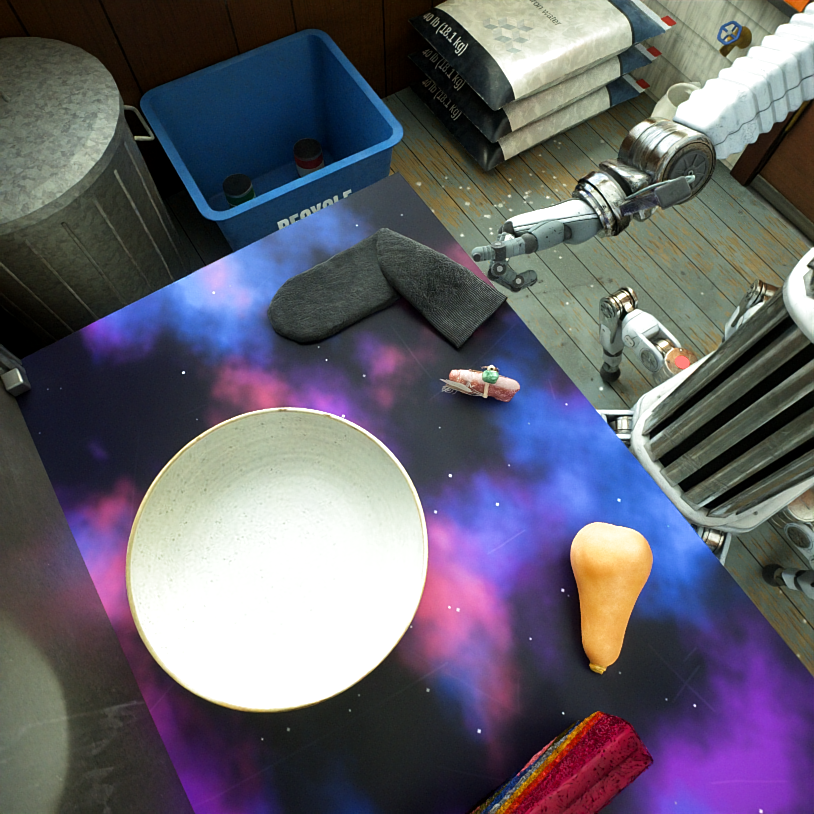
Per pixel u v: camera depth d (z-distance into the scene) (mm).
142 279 1275
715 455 944
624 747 383
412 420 613
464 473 592
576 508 579
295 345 646
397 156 1743
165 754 492
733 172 1708
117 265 1190
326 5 1488
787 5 1300
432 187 1699
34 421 612
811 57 534
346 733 504
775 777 491
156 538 536
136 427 610
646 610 543
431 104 1743
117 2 1224
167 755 494
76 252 1096
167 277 1359
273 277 680
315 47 1488
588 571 506
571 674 522
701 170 563
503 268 582
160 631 501
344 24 1558
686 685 519
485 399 623
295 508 572
